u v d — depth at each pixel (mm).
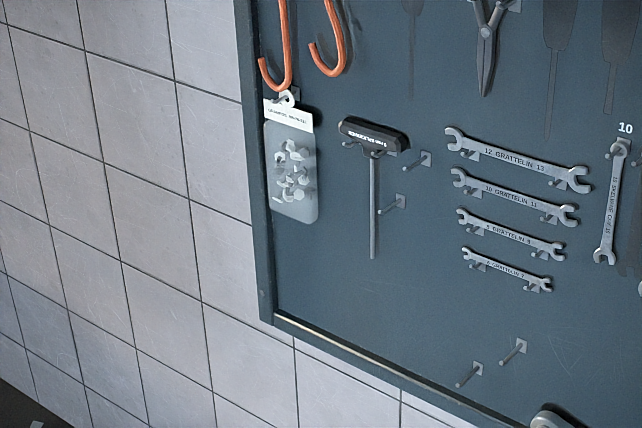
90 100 1580
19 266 2008
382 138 1161
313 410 1568
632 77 948
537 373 1201
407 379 1339
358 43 1149
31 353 2161
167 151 1508
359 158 1231
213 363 1696
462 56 1064
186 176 1506
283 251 1410
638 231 1020
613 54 949
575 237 1075
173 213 1572
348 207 1283
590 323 1114
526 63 1017
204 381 1742
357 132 1182
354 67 1169
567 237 1082
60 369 2102
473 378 1277
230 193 1455
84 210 1744
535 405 1227
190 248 1585
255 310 1547
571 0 952
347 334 1401
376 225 1264
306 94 1240
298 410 1595
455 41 1061
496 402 1269
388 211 1240
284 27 1182
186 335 1712
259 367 1611
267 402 1643
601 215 1041
